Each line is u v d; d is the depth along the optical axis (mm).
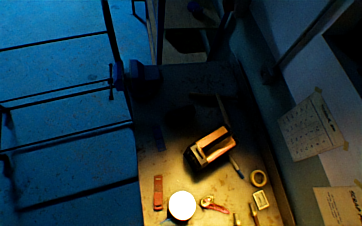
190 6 1288
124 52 2259
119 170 1691
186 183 891
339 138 588
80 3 2537
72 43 2222
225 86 1159
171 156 936
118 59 943
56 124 1786
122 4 2624
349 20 562
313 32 639
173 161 927
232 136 838
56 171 1610
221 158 964
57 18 2367
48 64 2057
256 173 953
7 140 1656
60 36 2246
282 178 894
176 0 1347
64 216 1473
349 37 631
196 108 1068
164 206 835
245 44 1089
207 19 1299
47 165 1619
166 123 1007
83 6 2517
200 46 1704
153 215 814
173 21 1245
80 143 1744
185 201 779
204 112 1064
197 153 785
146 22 2335
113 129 1844
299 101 746
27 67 2006
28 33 2207
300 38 680
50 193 1529
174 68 1166
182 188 879
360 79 544
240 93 1120
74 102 1908
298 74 734
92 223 1482
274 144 934
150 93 1041
